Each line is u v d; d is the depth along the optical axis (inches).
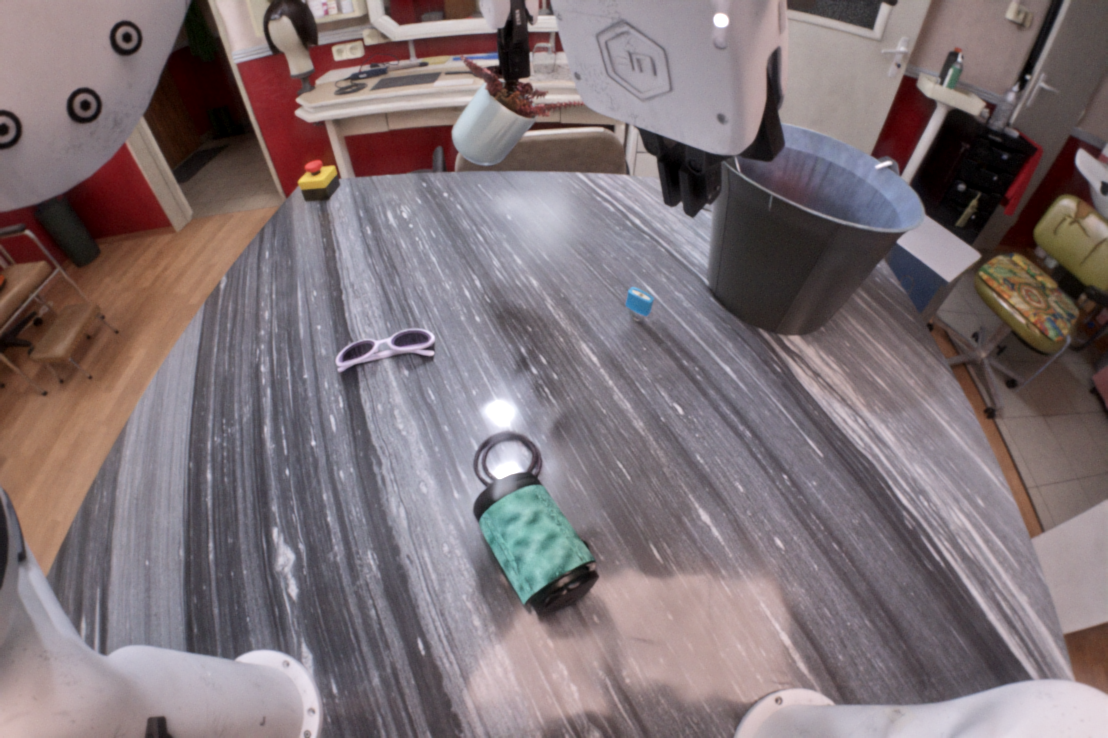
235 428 20.90
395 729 12.77
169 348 64.34
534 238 30.90
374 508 18.48
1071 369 60.36
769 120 6.49
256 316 26.40
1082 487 44.50
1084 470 46.29
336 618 15.31
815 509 18.10
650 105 7.03
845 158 23.54
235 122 137.39
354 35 60.38
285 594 15.74
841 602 15.29
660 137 8.65
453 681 14.05
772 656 14.24
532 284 27.72
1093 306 64.67
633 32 5.75
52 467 48.20
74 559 15.34
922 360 23.78
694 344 24.54
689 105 6.39
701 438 20.73
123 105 2.71
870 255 18.68
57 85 2.03
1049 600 13.59
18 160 2.04
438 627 15.36
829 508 18.08
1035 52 48.94
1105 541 25.73
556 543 14.77
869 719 7.91
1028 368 60.63
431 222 32.54
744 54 5.06
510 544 14.98
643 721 13.08
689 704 13.37
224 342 24.95
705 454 20.17
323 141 76.21
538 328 25.32
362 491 18.98
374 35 60.31
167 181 83.06
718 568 16.73
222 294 28.05
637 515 18.38
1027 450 49.76
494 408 21.91
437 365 23.65
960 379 59.22
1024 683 5.05
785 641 14.56
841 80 60.62
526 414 21.69
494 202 34.20
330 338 25.00
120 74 2.51
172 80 109.43
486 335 25.00
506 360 23.84
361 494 18.88
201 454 19.79
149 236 89.78
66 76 2.07
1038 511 43.30
